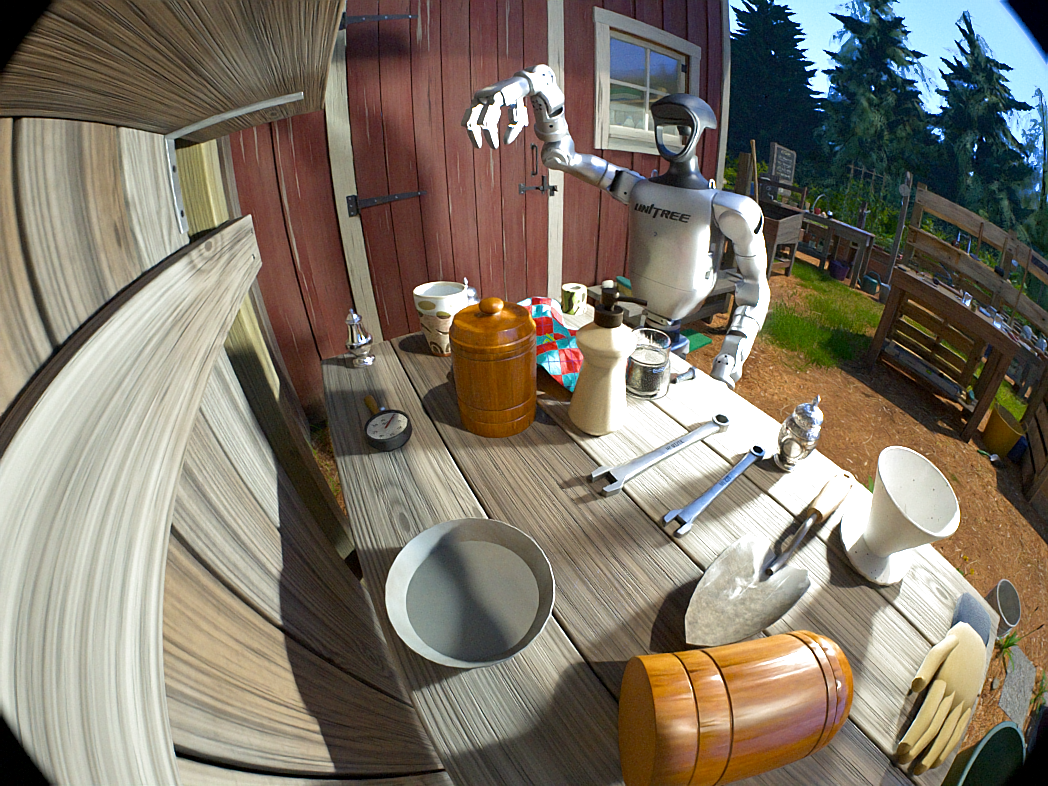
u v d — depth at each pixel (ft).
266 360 1.777
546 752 0.599
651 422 1.551
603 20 4.121
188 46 0.232
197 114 0.574
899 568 0.784
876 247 14.138
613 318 1.236
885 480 0.907
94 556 0.181
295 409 4.725
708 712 0.431
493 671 0.775
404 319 5.545
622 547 1.076
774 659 0.499
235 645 0.522
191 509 0.602
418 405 1.664
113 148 0.337
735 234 1.961
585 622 0.885
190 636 0.391
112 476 0.263
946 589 0.665
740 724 0.401
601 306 1.285
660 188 2.160
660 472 1.321
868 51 18.869
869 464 4.694
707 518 1.139
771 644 0.551
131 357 0.365
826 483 1.110
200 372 0.649
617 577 0.993
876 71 19.901
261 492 1.124
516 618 0.888
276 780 0.327
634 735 0.514
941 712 0.297
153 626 0.230
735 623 0.753
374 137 3.895
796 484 1.217
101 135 0.274
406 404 1.671
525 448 1.441
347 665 1.136
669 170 2.147
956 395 5.139
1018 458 3.585
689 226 2.073
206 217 1.135
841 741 0.442
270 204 3.689
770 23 26.057
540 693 0.727
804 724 0.369
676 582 0.962
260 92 0.643
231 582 0.651
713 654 0.565
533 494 1.258
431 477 1.319
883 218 24.985
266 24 0.297
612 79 5.039
